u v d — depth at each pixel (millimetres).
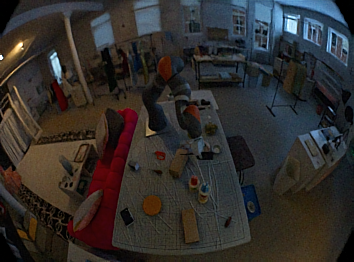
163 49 5840
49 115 4995
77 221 782
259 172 1875
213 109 1598
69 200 1741
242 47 5502
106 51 3251
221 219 751
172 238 703
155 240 698
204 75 4092
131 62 3652
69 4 1892
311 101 3235
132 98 4089
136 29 5272
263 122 2691
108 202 1180
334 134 1103
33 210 1299
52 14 1402
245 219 710
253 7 4110
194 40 5794
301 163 1261
